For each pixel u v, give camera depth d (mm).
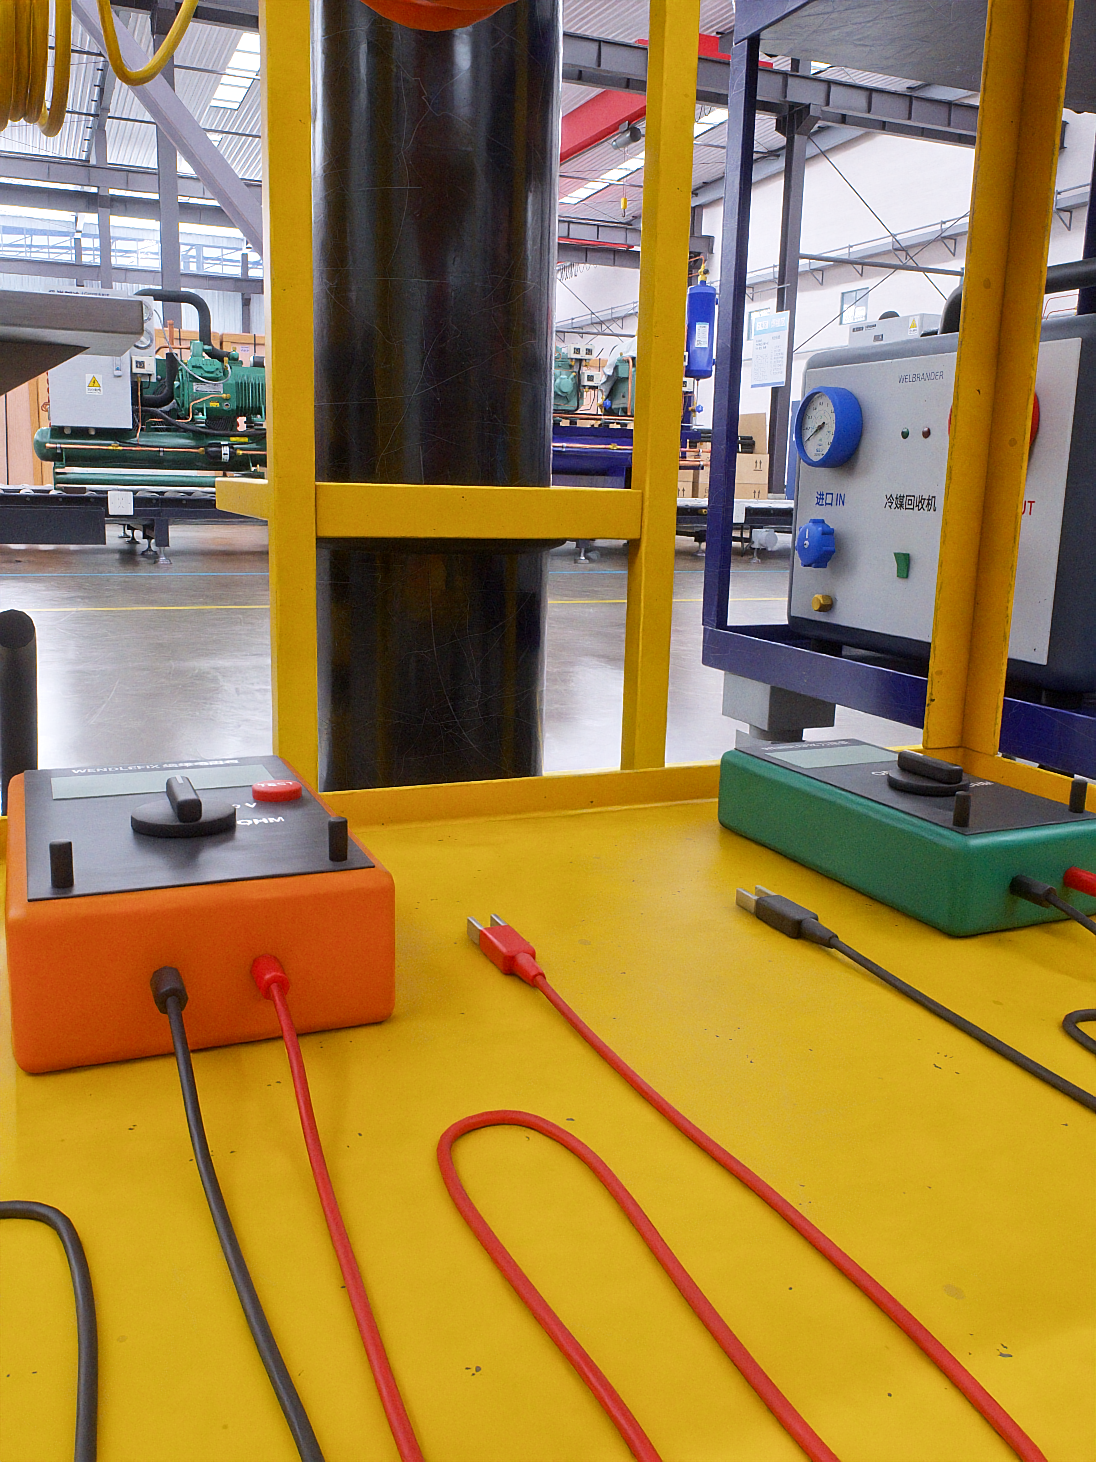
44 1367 234
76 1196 289
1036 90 645
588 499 990
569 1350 238
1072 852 483
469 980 419
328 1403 227
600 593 4071
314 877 368
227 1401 227
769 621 3377
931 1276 268
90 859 374
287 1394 224
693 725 1906
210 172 8322
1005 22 641
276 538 896
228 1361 237
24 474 9911
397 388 974
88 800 440
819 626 1236
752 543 5781
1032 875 476
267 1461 213
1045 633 958
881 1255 275
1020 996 418
